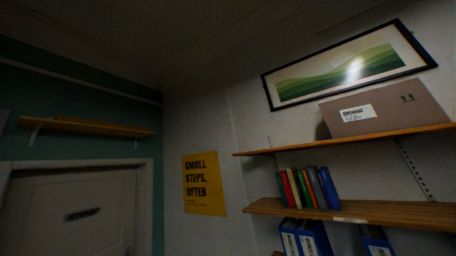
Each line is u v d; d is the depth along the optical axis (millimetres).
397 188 753
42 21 1246
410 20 861
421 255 671
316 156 973
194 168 1515
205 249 1273
